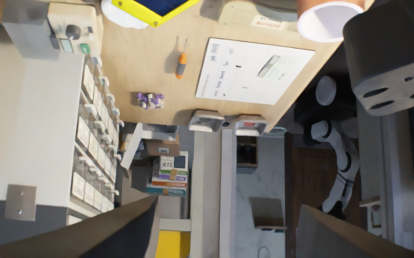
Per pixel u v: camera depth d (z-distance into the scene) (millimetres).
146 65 735
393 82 151
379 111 178
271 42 636
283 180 4357
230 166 2039
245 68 723
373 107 175
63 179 566
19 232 542
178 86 823
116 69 755
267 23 549
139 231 77
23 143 571
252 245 4162
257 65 709
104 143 918
